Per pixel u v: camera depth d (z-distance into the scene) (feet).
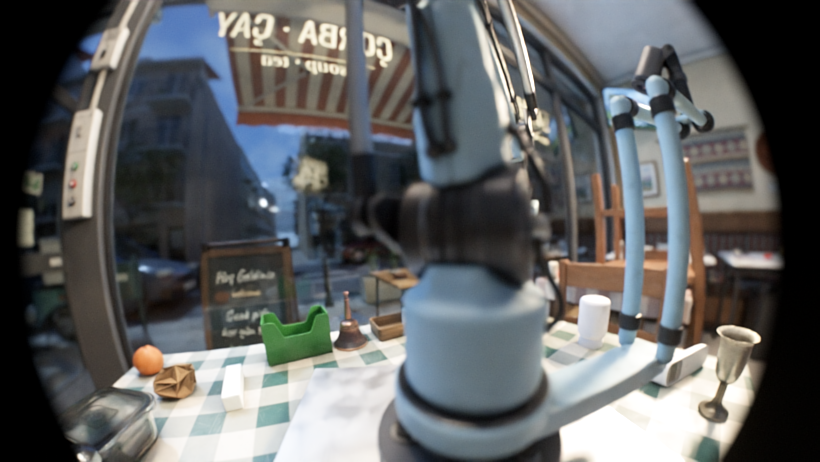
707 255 2.943
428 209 0.416
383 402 0.815
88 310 1.055
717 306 3.084
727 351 0.324
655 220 5.580
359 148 0.436
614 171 6.375
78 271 1.009
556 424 0.368
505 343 0.337
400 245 0.458
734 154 2.737
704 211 3.990
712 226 3.785
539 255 0.409
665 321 0.401
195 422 0.629
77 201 0.933
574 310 4.766
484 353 0.341
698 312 1.386
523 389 0.350
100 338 1.104
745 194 2.646
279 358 1.185
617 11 2.952
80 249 1.023
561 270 2.454
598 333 1.029
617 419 0.500
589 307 1.069
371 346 1.444
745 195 2.651
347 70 0.425
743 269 1.873
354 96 0.424
